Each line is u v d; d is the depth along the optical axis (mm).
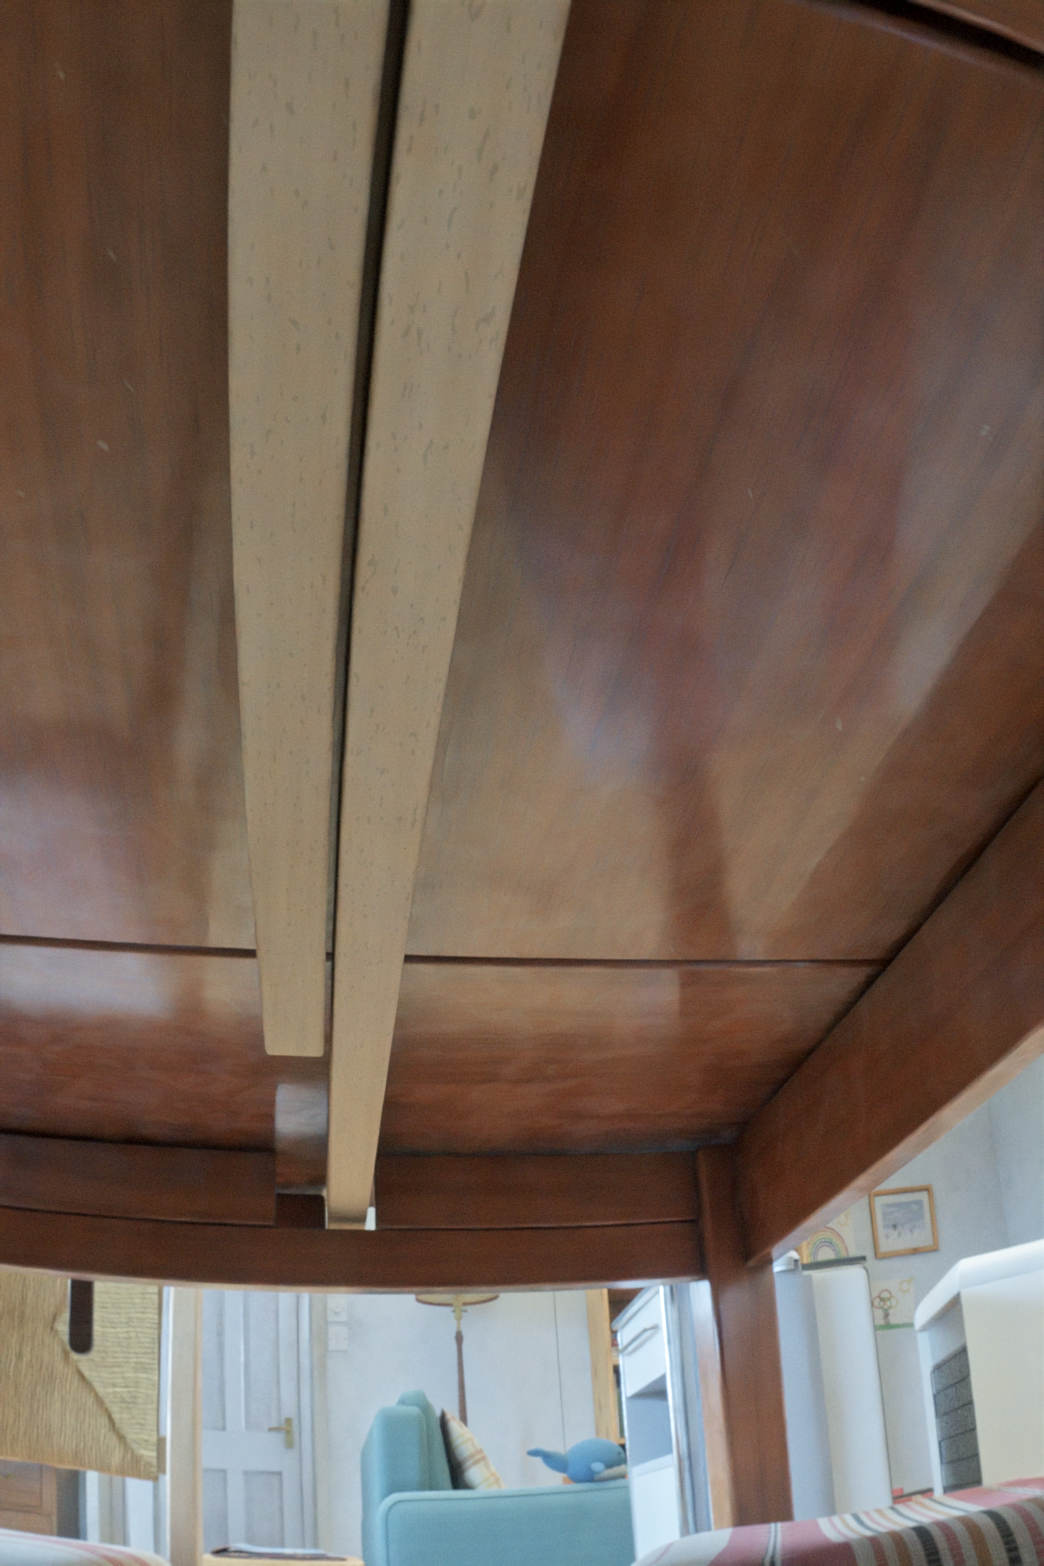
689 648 327
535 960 480
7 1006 479
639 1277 658
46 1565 539
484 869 414
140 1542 4902
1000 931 416
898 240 224
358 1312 4554
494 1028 528
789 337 244
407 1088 581
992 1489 484
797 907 459
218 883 407
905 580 310
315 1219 711
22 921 419
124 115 186
